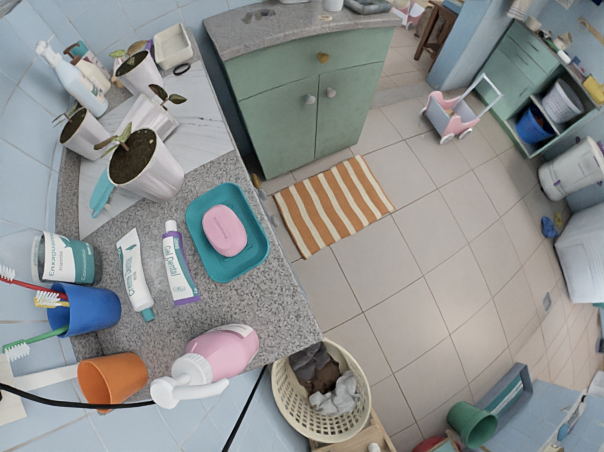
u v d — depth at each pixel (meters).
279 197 1.185
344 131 1.002
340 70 0.622
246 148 1.212
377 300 1.051
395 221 1.157
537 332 0.939
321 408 0.822
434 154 1.274
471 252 1.105
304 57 0.523
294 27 0.417
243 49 0.410
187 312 0.256
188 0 0.380
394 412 0.884
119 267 0.270
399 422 0.864
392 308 1.039
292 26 0.419
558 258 1.069
